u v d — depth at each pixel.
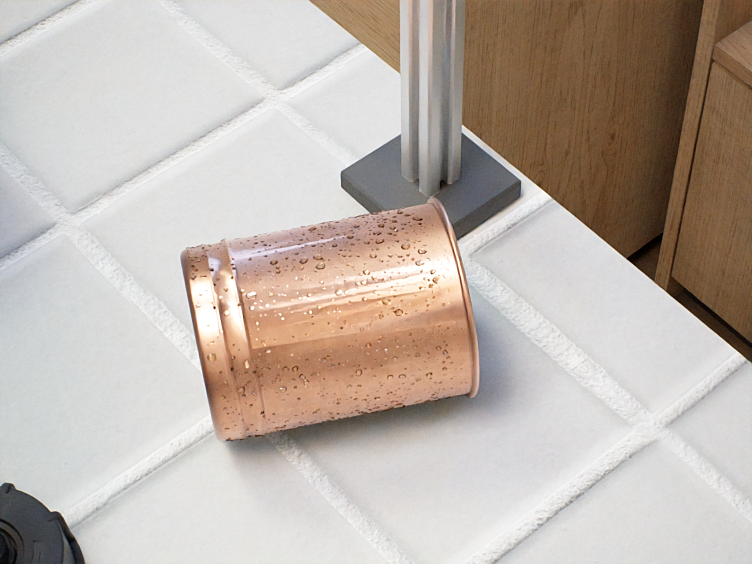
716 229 1.634
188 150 0.794
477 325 0.729
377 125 0.803
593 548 0.660
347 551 0.661
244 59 0.831
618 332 0.726
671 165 1.721
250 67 0.828
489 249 0.755
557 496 0.675
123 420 0.700
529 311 0.733
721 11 1.451
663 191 1.748
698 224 1.654
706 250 1.668
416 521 0.669
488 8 1.310
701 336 0.724
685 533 0.664
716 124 1.541
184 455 0.689
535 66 1.413
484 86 1.379
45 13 0.855
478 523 0.668
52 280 0.746
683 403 0.702
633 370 0.713
